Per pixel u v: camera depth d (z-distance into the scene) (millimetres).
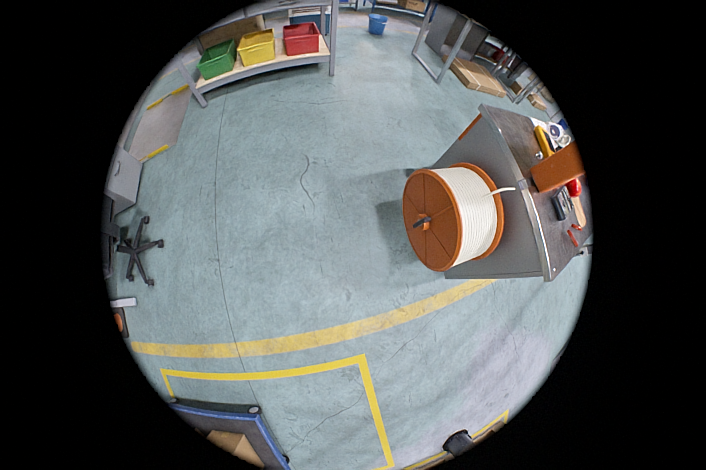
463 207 479
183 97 1240
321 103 1291
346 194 1139
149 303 853
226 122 1196
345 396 883
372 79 1416
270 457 583
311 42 1027
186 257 965
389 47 1629
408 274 1070
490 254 620
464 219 477
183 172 1079
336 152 1198
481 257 608
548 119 1917
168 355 793
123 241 905
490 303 1073
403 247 1101
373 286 1039
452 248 523
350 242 1080
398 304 1029
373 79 1417
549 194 411
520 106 1753
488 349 999
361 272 1050
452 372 952
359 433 818
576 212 426
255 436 620
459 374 950
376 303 1021
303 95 1300
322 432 803
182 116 1187
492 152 503
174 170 1076
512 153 418
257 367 876
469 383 936
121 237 908
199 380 793
